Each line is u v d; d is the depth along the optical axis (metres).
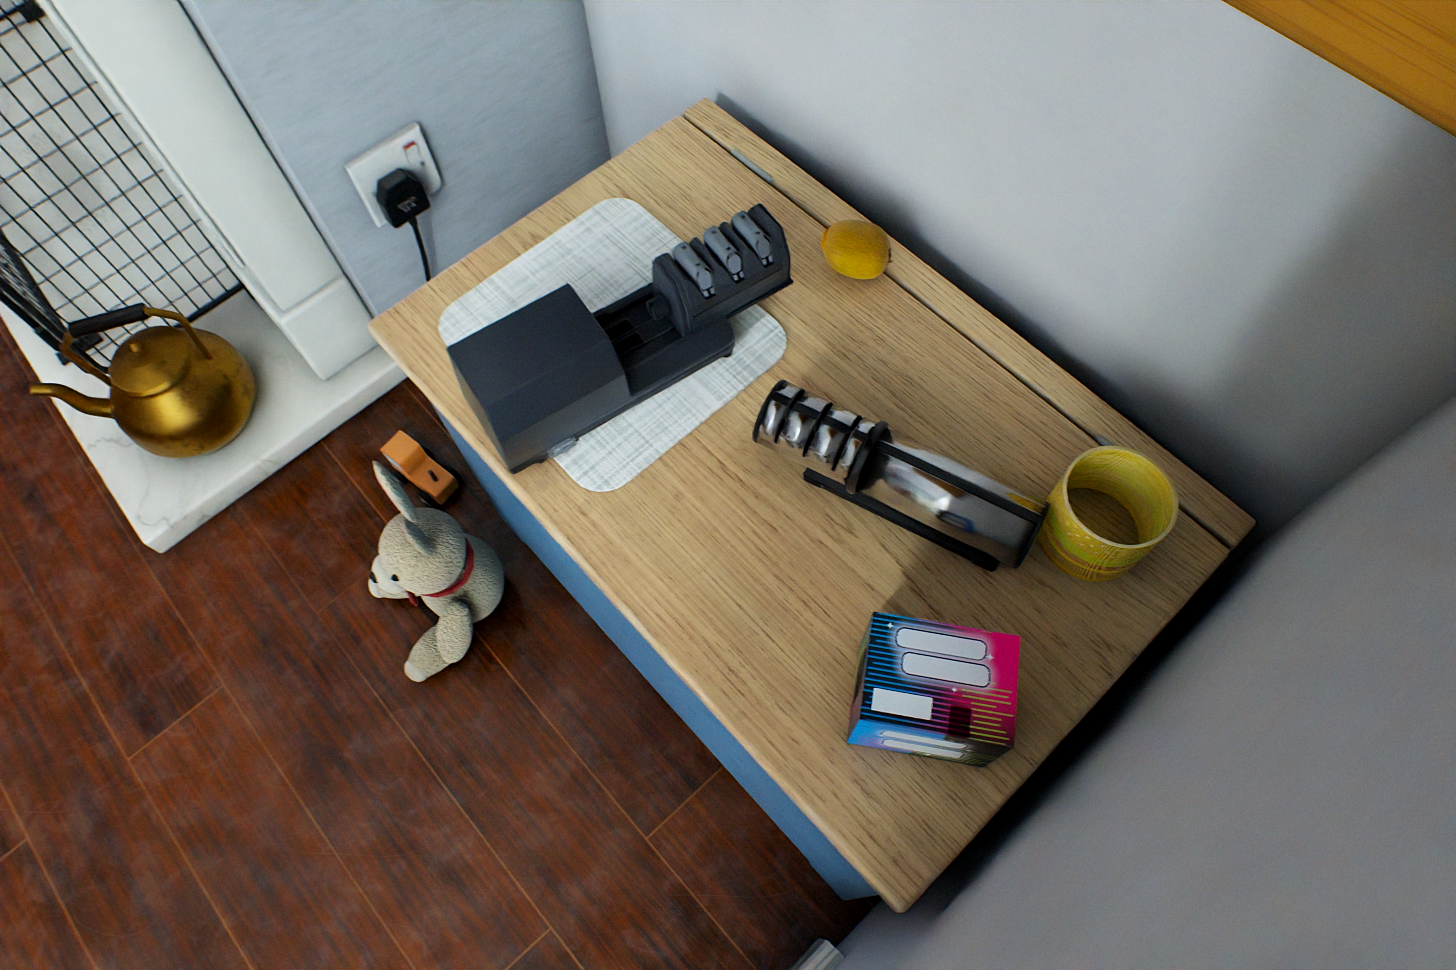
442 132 0.952
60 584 1.076
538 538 0.896
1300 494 0.635
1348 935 0.163
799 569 0.635
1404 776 0.195
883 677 0.525
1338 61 0.108
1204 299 0.593
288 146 0.838
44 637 1.046
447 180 1.002
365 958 0.891
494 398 0.605
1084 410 0.684
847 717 0.589
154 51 0.744
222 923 0.907
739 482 0.666
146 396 1.006
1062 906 0.342
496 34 0.915
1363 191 0.466
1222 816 0.274
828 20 0.697
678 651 0.612
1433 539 0.316
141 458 1.103
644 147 0.815
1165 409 0.688
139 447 1.110
